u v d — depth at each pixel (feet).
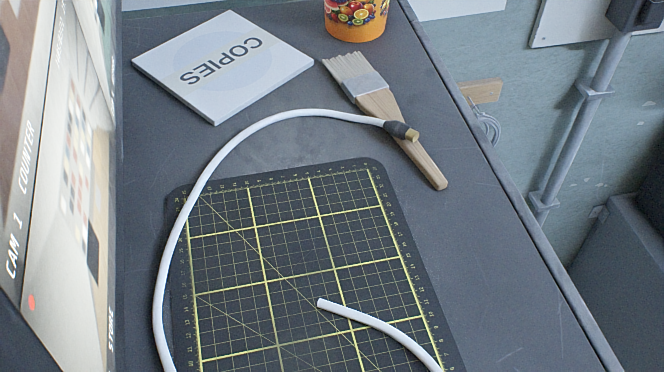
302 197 1.562
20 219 0.626
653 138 4.812
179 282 1.382
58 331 0.691
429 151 1.699
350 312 1.317
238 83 1.841
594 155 4.795
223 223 1.499
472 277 1.421
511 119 4.235
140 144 1.690
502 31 3.618
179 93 1.803
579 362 1.284
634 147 4.842
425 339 1.301
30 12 0.788
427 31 3.485
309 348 1.280
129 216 1.518
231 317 1.325
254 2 3.085
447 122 1.782
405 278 1.404
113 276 1.034
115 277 1.049
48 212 0.726
